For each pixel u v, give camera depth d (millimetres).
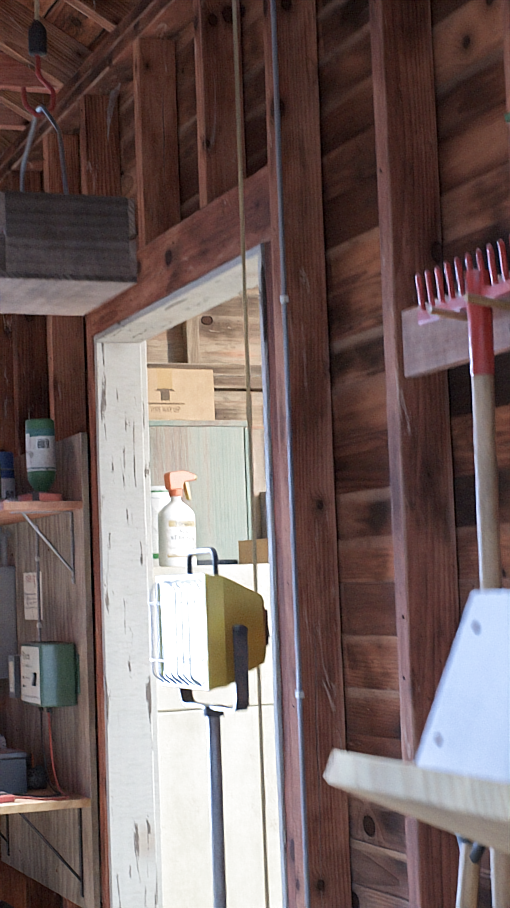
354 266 2957
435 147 2656
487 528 2195
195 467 4941
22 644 4347
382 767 922
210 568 4270
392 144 2627
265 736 4283
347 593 2982
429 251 2635
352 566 2968
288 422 2969
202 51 3410
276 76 3021
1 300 2997
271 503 3061
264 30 3091
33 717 4621
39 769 4338
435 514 2595
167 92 3813
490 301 2177
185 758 4199
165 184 3791
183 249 3513
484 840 975
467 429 2578
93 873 4085
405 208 2626
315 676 2973
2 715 4964
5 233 2800
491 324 2223
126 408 4110
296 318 3024
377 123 2655
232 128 3419
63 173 2860
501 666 945
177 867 4165
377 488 2880
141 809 4031
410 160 2637
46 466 4260
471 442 2569
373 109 2886
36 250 2815
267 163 3328
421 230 2633
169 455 4914
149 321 3828
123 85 4152
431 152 2652
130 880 4005
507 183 2465
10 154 4933
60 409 4493
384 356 2847
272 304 3062
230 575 4288
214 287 3427
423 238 2633
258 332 5749
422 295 2381
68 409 4501
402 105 2641
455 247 2609
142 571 4087
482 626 984
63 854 4336
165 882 4150
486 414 2207
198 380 5029
